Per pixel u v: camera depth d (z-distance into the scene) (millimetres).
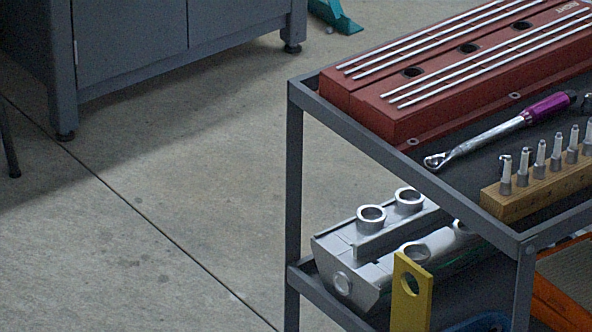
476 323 2610
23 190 3771
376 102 2417
